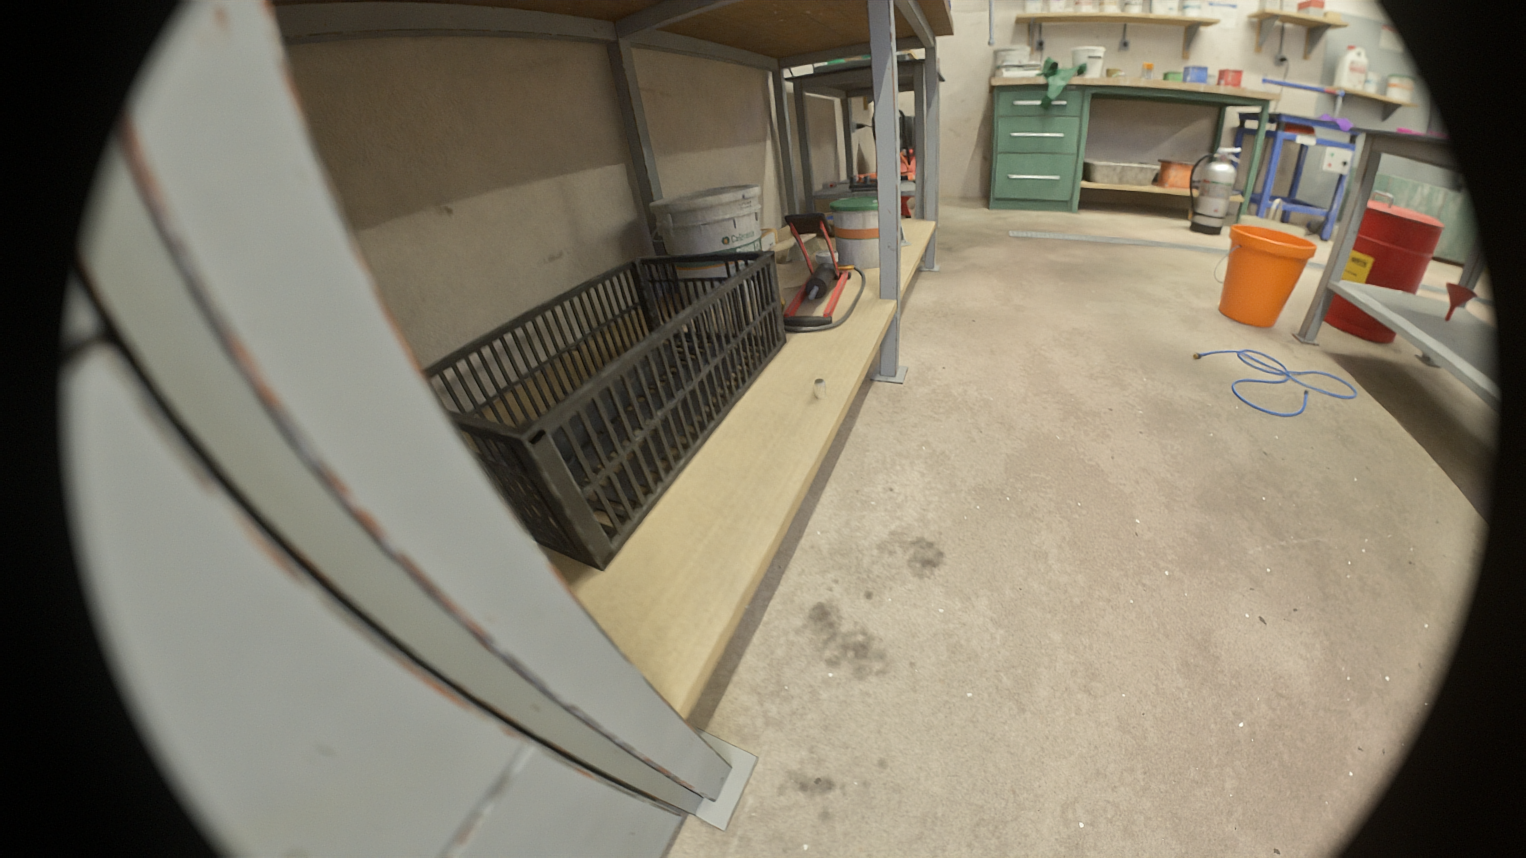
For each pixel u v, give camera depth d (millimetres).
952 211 2707
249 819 56
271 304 71
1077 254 1672
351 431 92
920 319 1246
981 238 2013
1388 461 492
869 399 921
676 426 555
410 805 101
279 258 71
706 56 1053
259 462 79
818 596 544
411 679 108
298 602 79
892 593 532
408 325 576
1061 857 262
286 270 73
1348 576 373
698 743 300
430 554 115
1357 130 578
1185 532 514
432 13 443
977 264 1651
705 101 1171
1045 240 1901
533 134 712
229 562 65
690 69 1080
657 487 454
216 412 69
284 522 85
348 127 433
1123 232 1969
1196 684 349
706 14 815
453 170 593
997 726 375
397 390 103
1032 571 522
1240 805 240
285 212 70
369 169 475
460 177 607
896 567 565
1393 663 264
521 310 767
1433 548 338
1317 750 243
